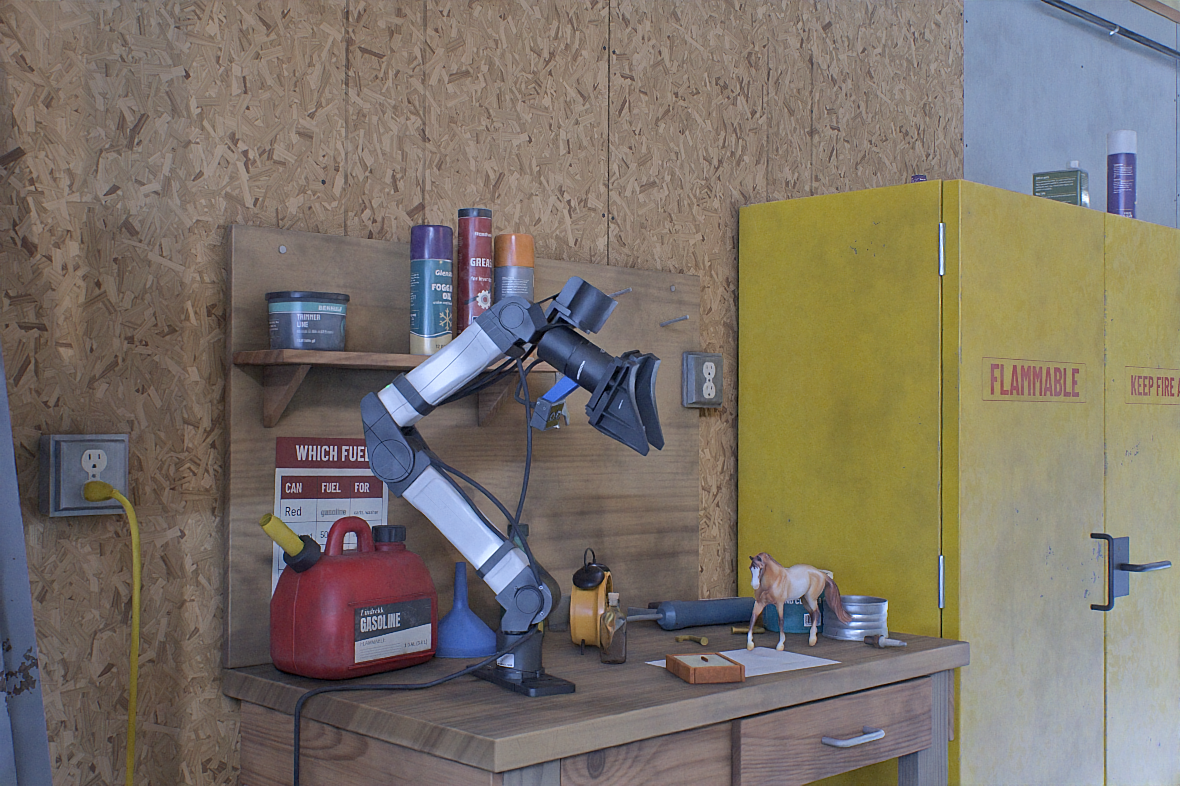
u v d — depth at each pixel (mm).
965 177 3406
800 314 2666
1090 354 2753
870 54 3130
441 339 2110
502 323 1860
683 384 2635
